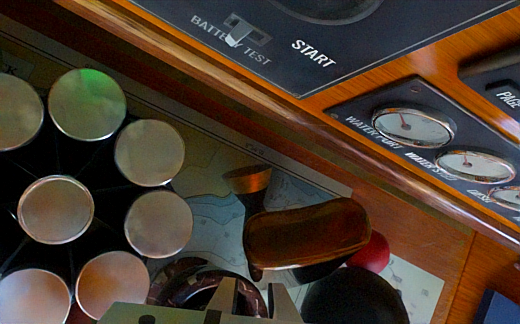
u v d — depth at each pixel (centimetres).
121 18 26.3
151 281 45.2
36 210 25.0
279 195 50.9
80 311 38.6
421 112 24.3
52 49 41.2
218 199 47.9
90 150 40.5
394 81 23.8
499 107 21.0
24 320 28.3
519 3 15.5
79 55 42.2
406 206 58.4
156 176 31.6
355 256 50.1
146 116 44.7
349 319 45.2
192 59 28.1
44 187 25.1
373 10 17.7
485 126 24.3
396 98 24.7
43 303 28.8
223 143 48.1
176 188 46.1
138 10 26.2
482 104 22.9
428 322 60.2
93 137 29.8
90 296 29.9
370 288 45.8
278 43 23.6
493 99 20.5
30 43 40.5
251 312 39.8
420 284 59.5
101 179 41.0
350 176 54.8
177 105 46.0
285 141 51.1
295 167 51.7
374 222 56.4
